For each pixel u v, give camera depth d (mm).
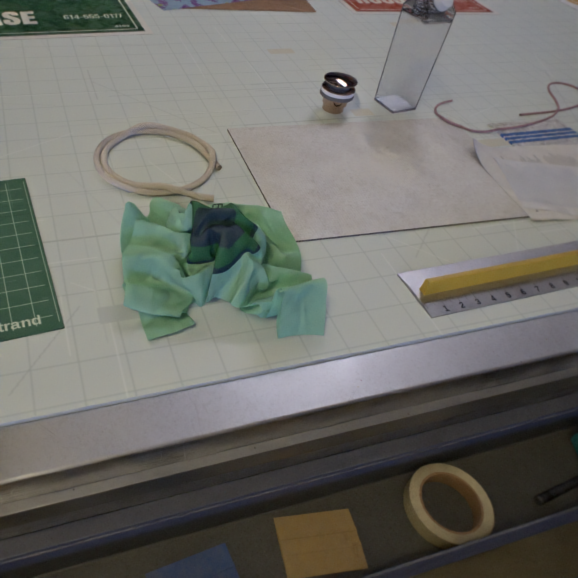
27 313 636
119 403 574
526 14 1614
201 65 1154
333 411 604
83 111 974
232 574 642
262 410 584
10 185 800
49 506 537
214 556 655
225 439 574
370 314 694
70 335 624
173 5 1377
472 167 964
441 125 1063
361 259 767
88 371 592
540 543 1449
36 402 560
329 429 623
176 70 1125
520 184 937
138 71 1105
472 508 730
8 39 1147
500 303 732
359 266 756
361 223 818
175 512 625
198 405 581
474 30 1473
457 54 1340
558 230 863
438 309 708
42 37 1171
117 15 1295
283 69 1180
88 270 699
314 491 702
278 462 658
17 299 649
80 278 688
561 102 1203
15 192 790
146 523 618
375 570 666
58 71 1071
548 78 1291
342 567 662
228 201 831
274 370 623
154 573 637
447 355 664
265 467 657
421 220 839
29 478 512
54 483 532
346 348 651
